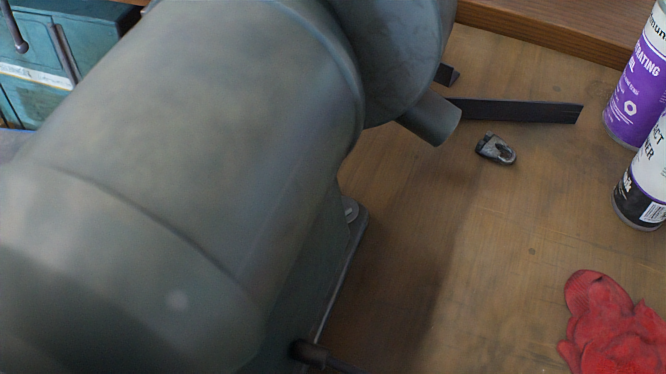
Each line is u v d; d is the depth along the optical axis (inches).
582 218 16.12
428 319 14.04
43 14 39.52
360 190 16.56
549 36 21.13
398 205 16.25
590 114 19.01
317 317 13.43
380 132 18.05
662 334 13.01
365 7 11.66
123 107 7.29
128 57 8.10
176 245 6.57
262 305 8.07
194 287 6.71
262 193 7.86
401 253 15.25
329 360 12.00
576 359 13.27
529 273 14.92
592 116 18.95
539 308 14.25
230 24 8.58
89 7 38.87
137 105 7.33
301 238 9.18
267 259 7.97
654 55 15.13
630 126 17.36
